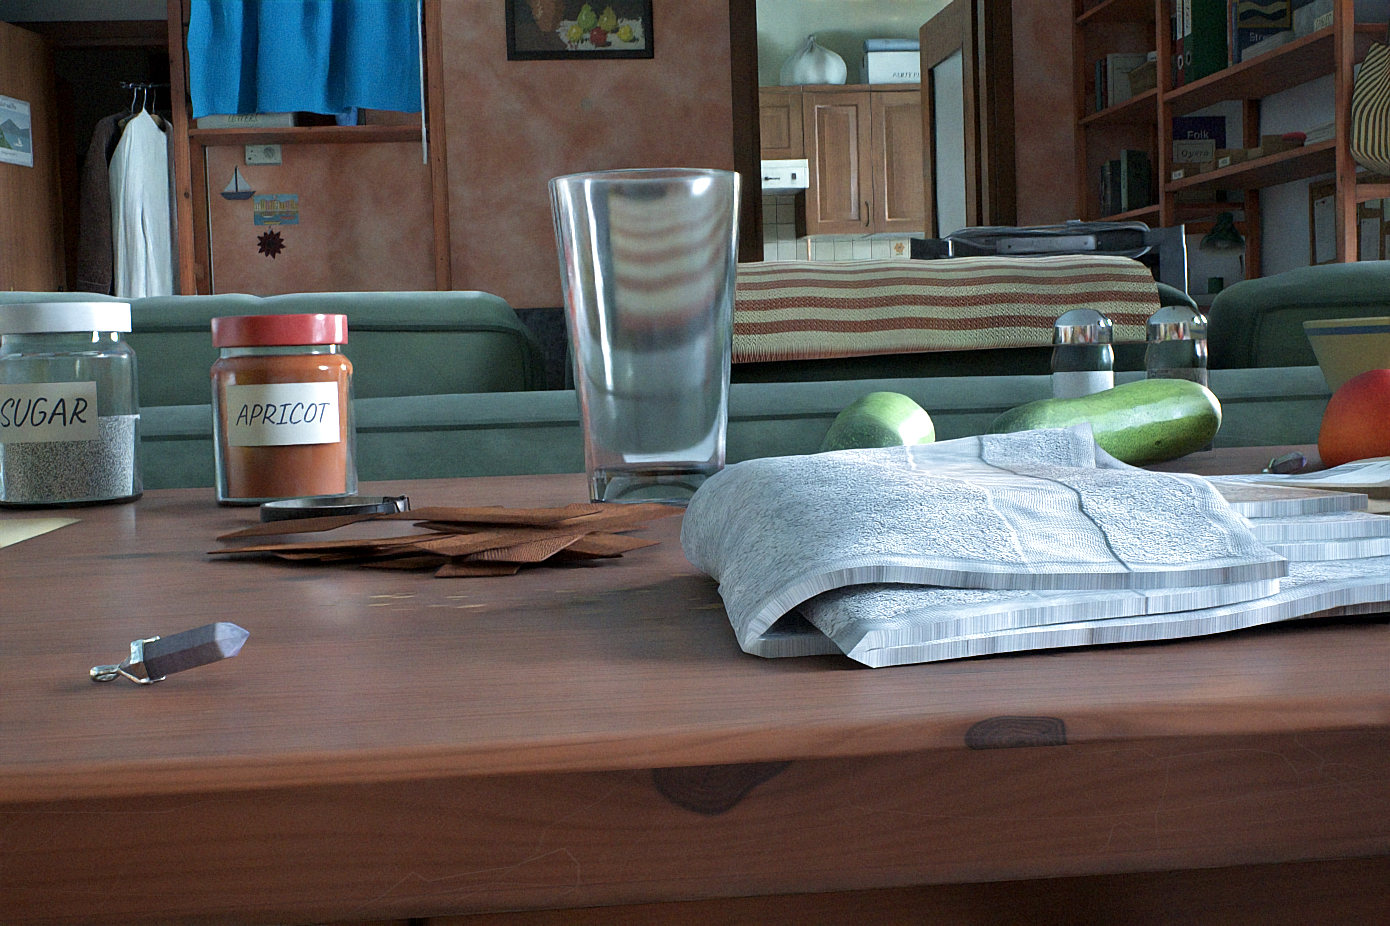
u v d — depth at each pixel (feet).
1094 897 1.331
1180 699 1.126
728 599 1.430
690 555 1.766
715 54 20.841
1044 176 21.305
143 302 4.566
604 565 1.977
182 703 1.226
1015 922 1.326
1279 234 18.148
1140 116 20.340
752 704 1.155
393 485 3.467
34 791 1.040
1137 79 19.557
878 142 30.860
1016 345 4.568
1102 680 1.199
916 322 4.545
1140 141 21.402
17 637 1.569
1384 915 1.355
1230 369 4.450
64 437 3.110
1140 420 3.095
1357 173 16.363
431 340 4.526
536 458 3.906
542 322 19.961
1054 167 21.312
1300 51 15.416
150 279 18.464
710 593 1.711
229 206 20.371
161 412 3.939
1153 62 19.083
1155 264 14.635
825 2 31.784
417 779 1.060
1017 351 4.662
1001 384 4.139
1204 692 1.146
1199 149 18.616
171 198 19.383
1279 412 4.091
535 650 1.403
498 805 1.066
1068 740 1.100
